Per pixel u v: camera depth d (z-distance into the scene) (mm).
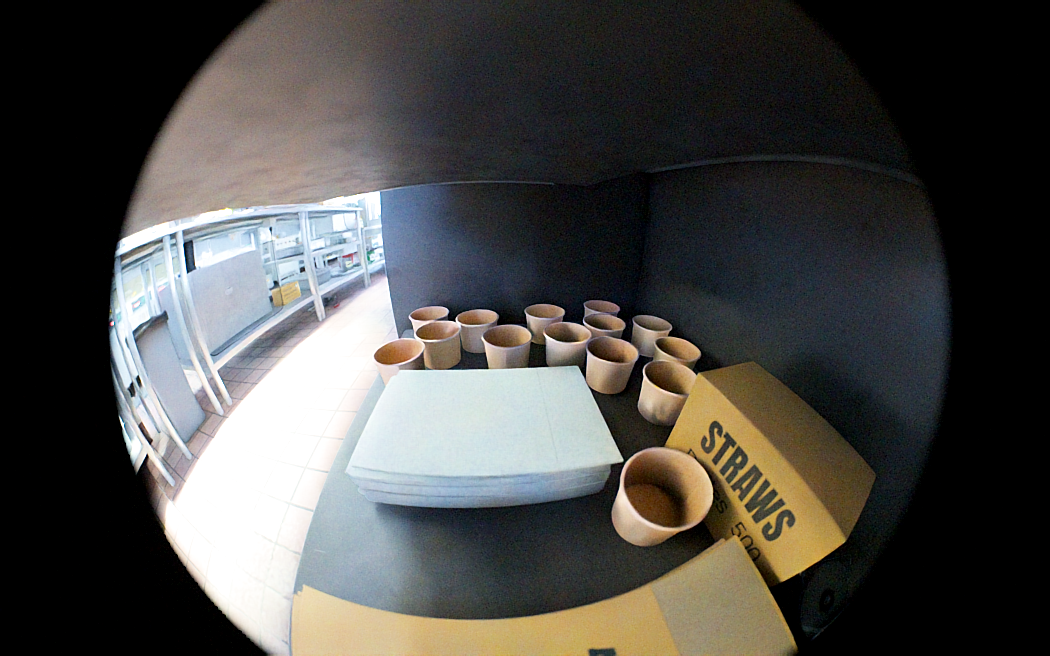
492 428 256
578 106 83
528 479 208
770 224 266
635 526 166
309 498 446
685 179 444
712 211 391
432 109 81
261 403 731
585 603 126
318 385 952
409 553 161
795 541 67
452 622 77
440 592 129
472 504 217
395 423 247
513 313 674
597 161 180
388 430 236
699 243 446
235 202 95
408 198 500
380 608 95
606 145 135
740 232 334
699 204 422
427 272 585
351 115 65
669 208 522
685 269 501
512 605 126
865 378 113
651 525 146
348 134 83
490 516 216
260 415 665
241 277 857
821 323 195
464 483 199
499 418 270
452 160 181
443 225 546
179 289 346
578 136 124
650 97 64
